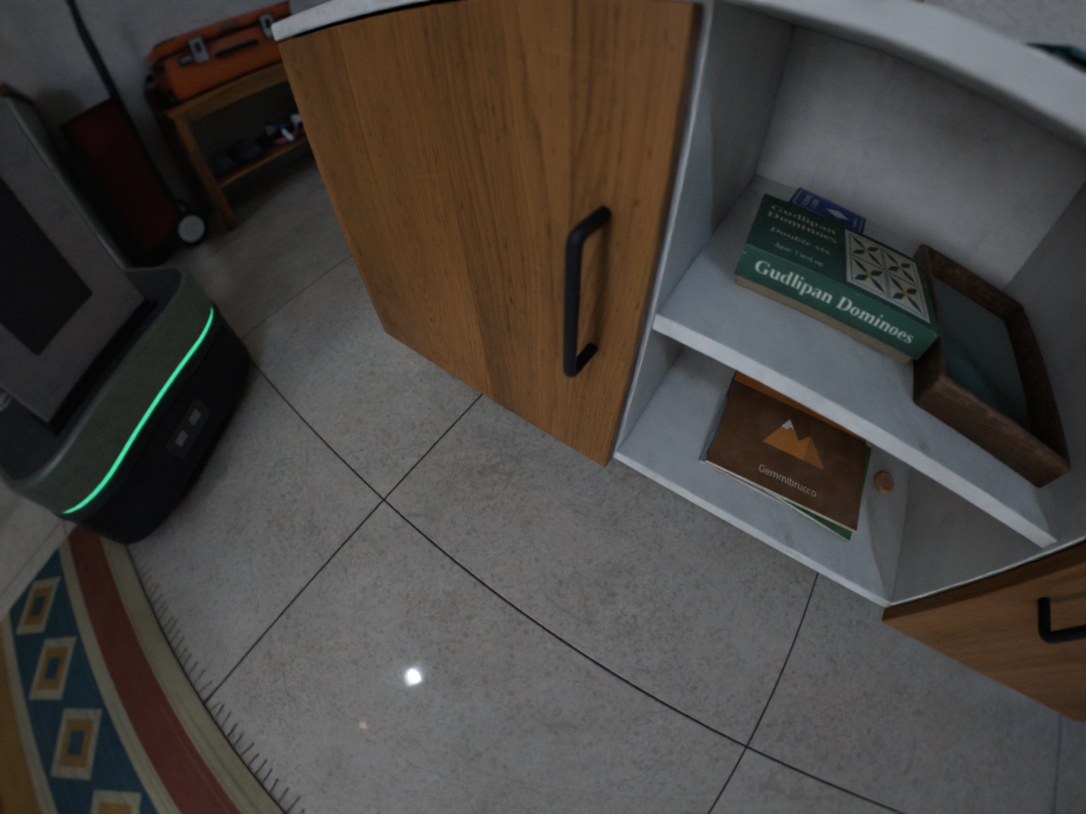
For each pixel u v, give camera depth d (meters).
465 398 0.655
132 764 0.254
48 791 0.186
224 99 0.864
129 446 0.404
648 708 0.373
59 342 0.311
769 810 0.275
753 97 0.259
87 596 0.390
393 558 0.493
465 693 0.389
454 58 0.191
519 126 0.206
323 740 0.338
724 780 0.308
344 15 0.199
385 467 0.578
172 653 0.369
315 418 0.634
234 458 0.582
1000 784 0.207
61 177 0.522
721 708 0.364
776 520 0.387
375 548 0.501
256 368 0.711
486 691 0.392
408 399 0.656
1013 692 0.277
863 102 0.306
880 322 0.238
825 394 0.233
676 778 0.317
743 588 0.454
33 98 0.519
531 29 0.156
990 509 0.178
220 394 0.580
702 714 0.362
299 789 0.293
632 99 0.159
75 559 0.425
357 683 0.388
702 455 0.435
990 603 0.193
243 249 1.026
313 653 0.406
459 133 0.234
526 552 0.500
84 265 0.331
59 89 0.574
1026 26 0.148
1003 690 0.285
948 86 0.231
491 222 0.281
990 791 0.207
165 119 0.846
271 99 1.271
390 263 0.424
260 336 0.770
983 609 0.201
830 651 0.386
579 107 0.178
